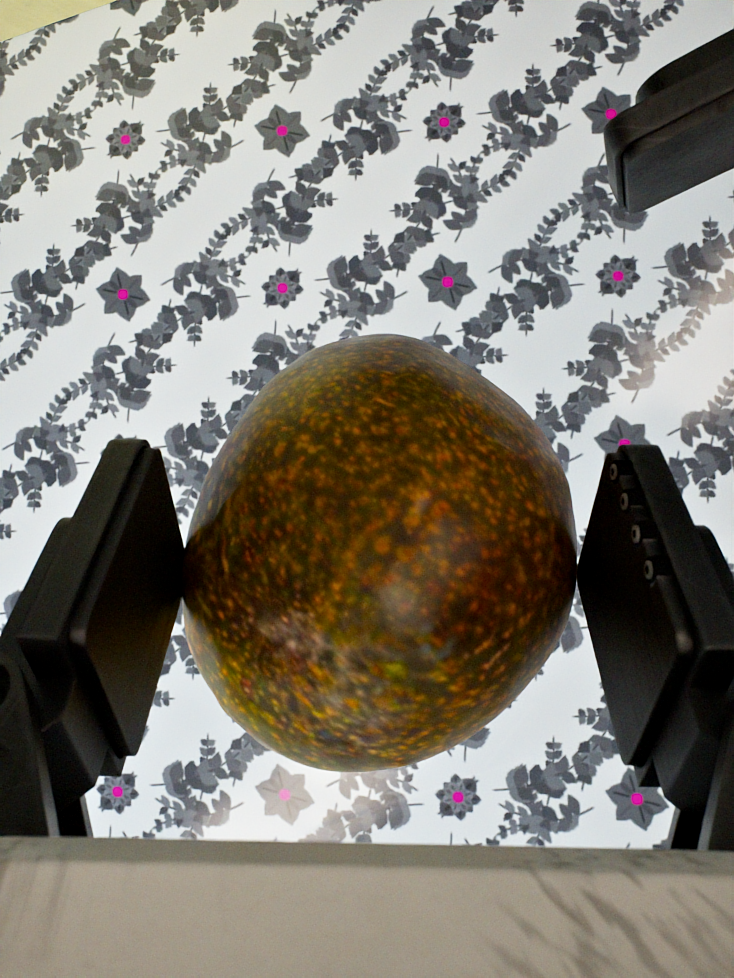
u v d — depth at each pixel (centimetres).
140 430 44.8
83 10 46.8
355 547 10.3
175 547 12.4
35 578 10.1
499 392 13.6
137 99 46.3
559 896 5.2
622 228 43.5
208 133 45.8
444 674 10.4
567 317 43.3
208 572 11.6
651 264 43.2
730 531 41.8
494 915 5.1
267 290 44.8
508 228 44.0
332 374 12.2
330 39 45.7
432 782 42.0
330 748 11.3
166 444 44.6
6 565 44.8
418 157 44.7
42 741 8.2
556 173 44.0
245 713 11.6
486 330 43.6
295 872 5.3
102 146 46.3
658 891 5.2
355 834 42.1
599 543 11.7
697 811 9.0
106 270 45.7
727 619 8.5
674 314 42.9
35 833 6.9
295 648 10.7
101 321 45.5
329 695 10.6
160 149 46.0
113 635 9.6
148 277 45.4
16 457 45.3
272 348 44.5
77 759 9.0
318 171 45.1
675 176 13.0
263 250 45.0
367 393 11.6
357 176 44.9
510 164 44.2
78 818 9.2
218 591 11.4
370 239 44.6
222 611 11.3
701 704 8.6
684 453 42.3
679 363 42.7
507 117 44.5
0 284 46.2
